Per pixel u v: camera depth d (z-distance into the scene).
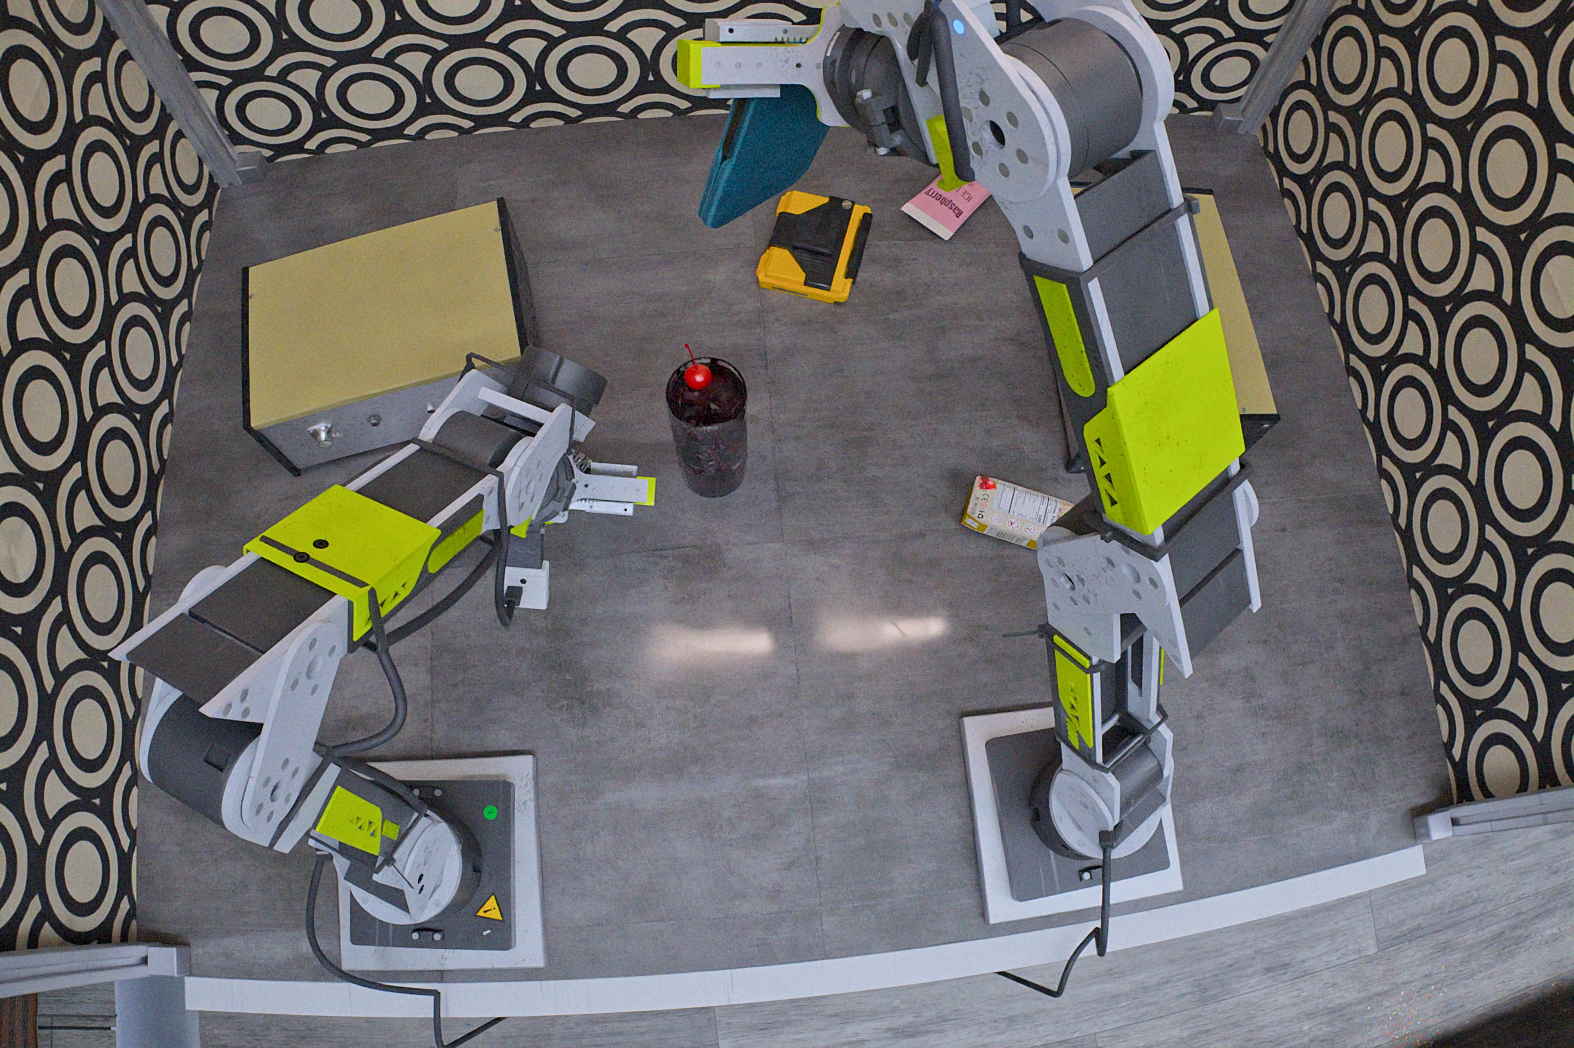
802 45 0.441
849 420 0.939
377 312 0.827
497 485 0.551
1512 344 0.728
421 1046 1.414
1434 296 0.829
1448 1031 1.483
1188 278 0.371
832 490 0.913
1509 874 1.592
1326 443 0.964
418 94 0.968
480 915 0.735
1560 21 0.604
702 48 0.424
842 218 0.990
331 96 0.944
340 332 0.819
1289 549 0.919
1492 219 0.729
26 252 0.653
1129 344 0.366
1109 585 0.458
